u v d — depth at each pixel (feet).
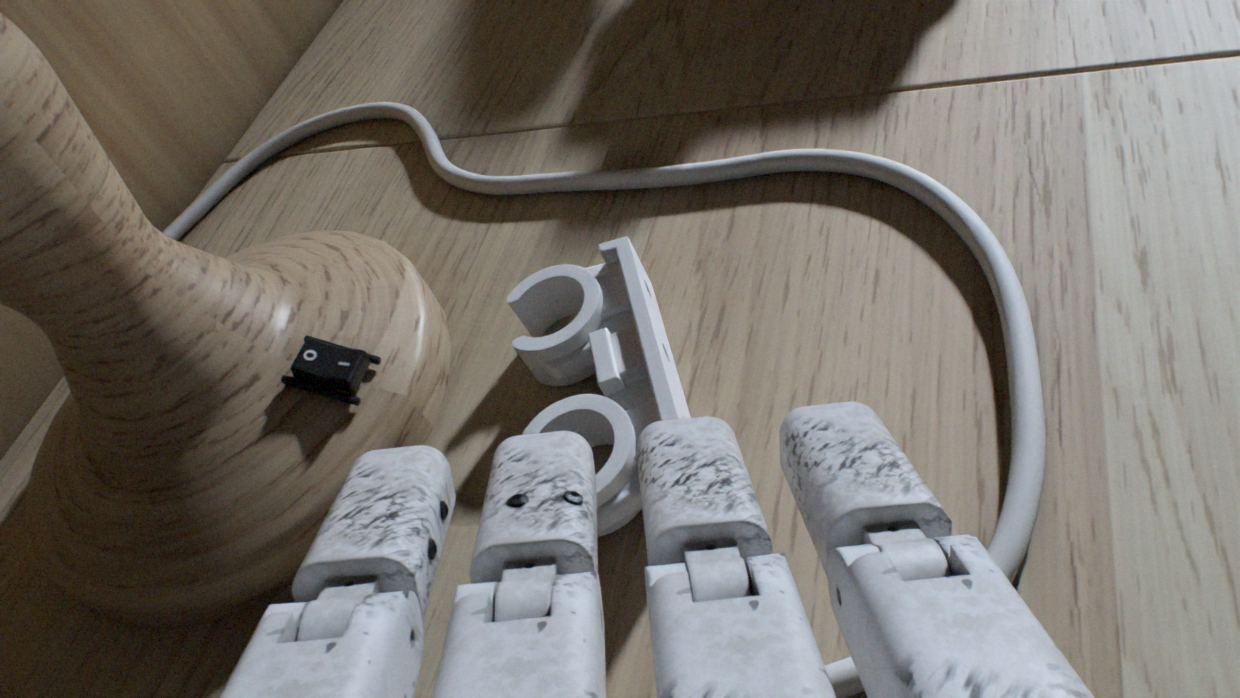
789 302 0.713
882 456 0.354
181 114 1.149
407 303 0.785
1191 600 0.487
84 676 0.707
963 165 0.745
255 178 1.129
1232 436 0.534
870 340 0.664
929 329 0.653
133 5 1.086
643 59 1.009
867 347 0.661
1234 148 0.666
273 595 0.696
